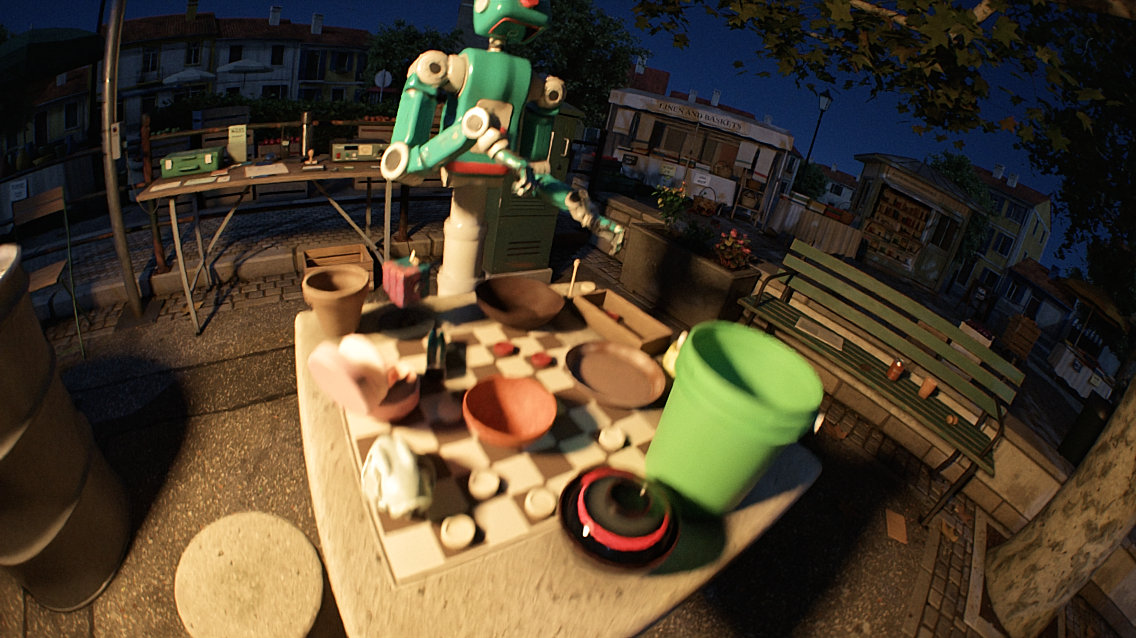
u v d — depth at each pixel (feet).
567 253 11.270
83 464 1.629
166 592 1.856
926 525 4.324
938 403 4.892
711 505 1.436
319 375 1.377
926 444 5.705
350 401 1.395
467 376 2.006
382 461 1.207
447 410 1.720
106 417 2.892
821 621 3.092
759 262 8.797
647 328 2.728
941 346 5.102
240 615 1.283
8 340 0.859
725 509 1.469
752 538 1.453
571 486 1.306
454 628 0.950
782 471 1.814
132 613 1.470
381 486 1.188
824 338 5.993
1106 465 1.852
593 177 11.365
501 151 2.251
